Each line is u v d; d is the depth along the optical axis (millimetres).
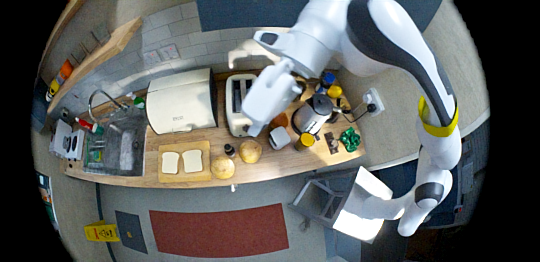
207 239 1192
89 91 491
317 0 162
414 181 1358
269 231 1294
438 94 73
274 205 1414
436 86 72
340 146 760
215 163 590
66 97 336
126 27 291
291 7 240
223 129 745
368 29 93
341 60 217
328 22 165
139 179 586
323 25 170
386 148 600
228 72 819
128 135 832
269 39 208
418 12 134
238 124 589
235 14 244
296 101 848
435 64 64
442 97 70
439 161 120
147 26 388
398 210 370
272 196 1456
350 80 842
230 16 246
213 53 664
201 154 651
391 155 562
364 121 773
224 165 591
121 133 809
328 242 1248
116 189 1206
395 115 523
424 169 183
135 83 667
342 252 1174
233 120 570
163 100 597
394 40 80
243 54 714
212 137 723
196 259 1063
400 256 935
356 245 1202
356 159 873
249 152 622
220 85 850
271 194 1464
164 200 1303
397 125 515
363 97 680
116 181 547
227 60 732
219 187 1447
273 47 208
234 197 1421
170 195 1338
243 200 1417
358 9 90
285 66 156
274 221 1343
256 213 1367
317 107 581
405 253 930
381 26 80
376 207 502
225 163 595
